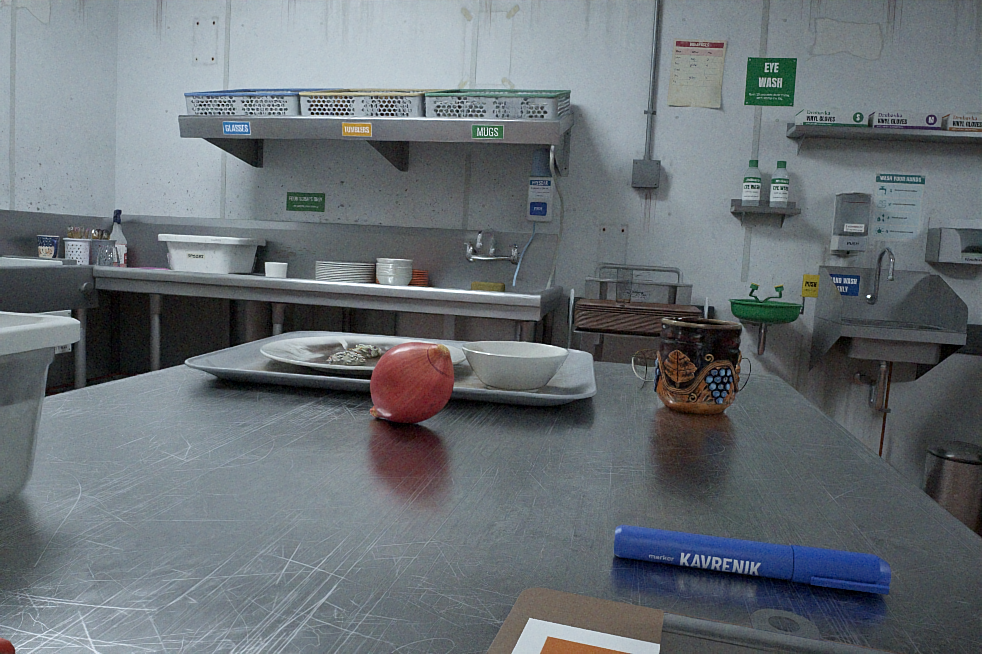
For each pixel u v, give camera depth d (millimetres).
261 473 461
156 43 3333
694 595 323
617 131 2944
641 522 412
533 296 2278
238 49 3250
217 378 764
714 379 701
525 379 736
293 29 3187
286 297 2463
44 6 2924
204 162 3338
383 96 2575
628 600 316
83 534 349
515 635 276
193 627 272
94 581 302
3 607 275
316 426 588
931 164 2712
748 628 269
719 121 2858
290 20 3186
